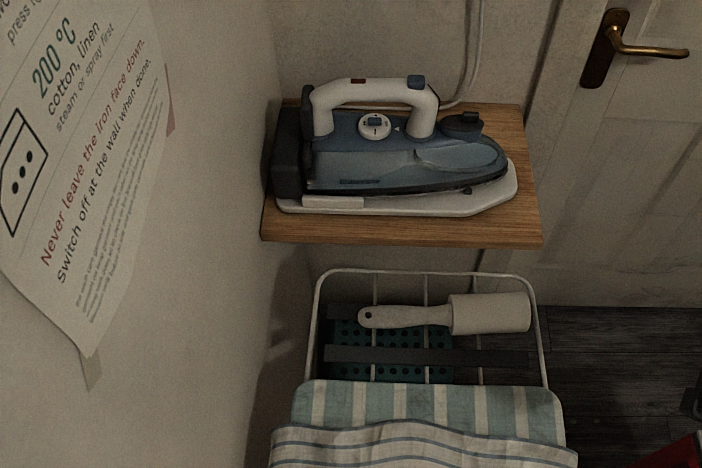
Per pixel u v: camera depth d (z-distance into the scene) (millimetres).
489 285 1378
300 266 1241
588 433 1458
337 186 763
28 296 241
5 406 230
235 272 656
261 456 835
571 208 1273
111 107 317
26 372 247
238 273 671
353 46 832
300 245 1230
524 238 758
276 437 667
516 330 707
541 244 755
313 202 766
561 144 1090
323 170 747
